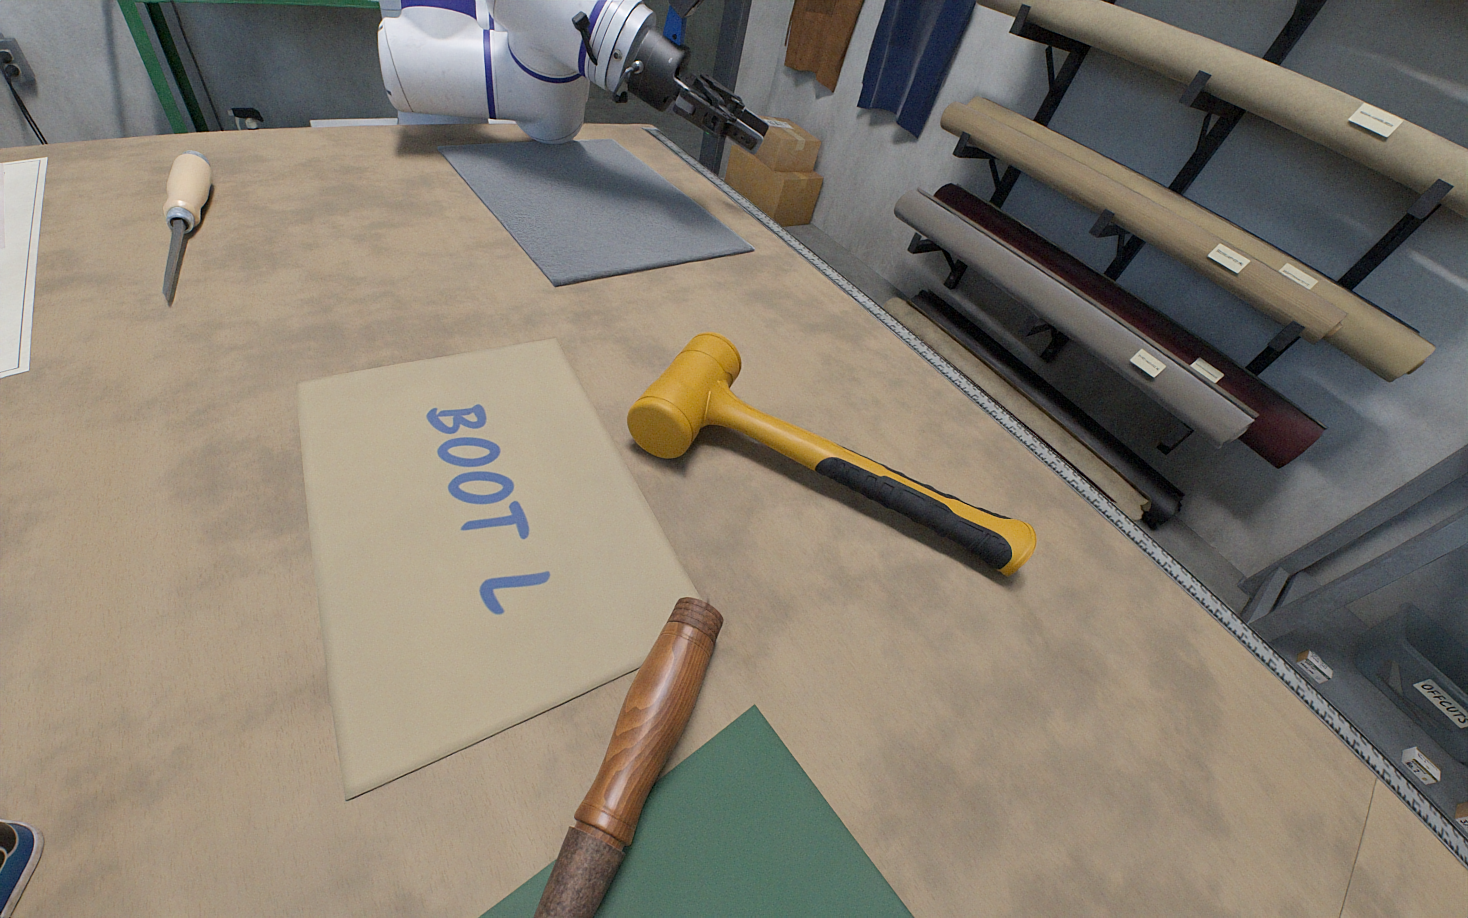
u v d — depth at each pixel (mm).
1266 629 1286
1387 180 1198
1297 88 1050
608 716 272
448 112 639
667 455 388
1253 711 351
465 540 320
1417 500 1269
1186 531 1831
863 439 459
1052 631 364
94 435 312
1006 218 1936
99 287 397
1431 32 1045
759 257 649
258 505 307
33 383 327
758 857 242
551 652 286
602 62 553
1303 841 294
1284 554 1628
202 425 334
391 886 209
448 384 402
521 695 268
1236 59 1121
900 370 544
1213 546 1802
